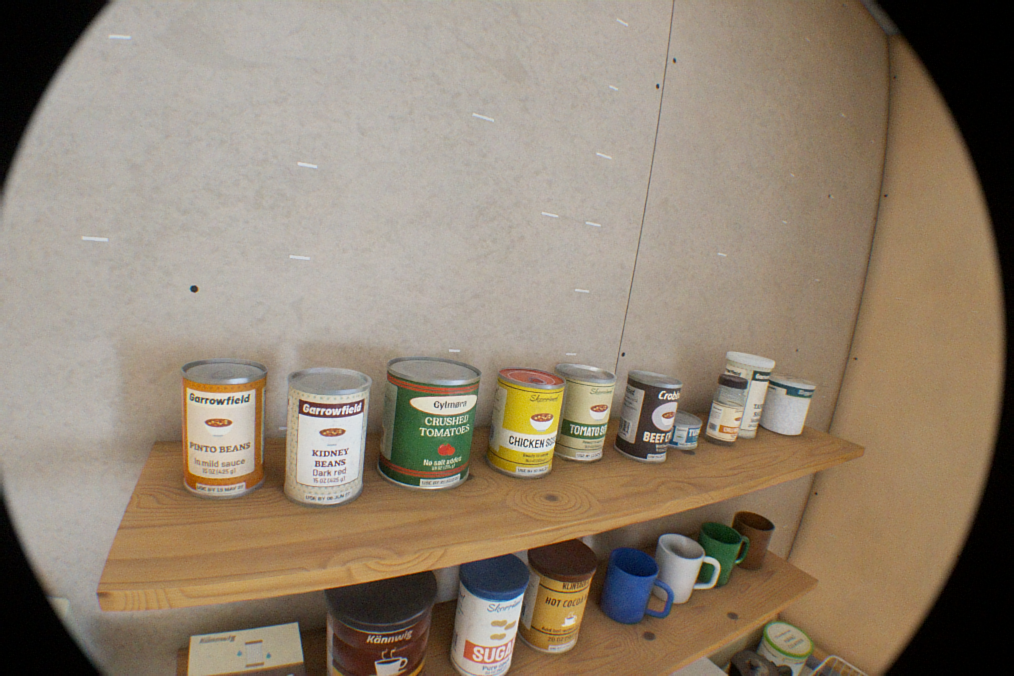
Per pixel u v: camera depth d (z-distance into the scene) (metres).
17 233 0.353
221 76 0.414
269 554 0.319
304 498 0.389
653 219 0.724
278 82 0.440
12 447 0.382
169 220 0.422
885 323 1.110
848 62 0.932
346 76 0.470
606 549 0.851
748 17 0.738
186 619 0.507
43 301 0.379
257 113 0.438
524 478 0.505
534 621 0.612
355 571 0.326
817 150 0.920
